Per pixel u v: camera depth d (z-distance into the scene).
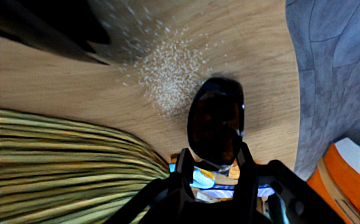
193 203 0.050
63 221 0.100
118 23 0.060
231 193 0.293
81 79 0.082
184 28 0.060
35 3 0.055
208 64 0.084
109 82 0.082
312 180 2.751
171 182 0.062
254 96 0.105
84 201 0.102
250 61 0.085
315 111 1.222
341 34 0.680
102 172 0.110
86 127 0.110
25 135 0.098
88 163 0.106
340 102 1.147
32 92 0.090
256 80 0.096
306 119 1.291
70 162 0.102
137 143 0.136
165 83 0.088
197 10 0.055
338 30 0.663
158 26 0.059
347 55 0.776
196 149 0.088
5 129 0.095
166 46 0.066
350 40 0.711
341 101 1.137
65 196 0.101
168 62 0.075
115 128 0.122
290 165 0.201
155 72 0.078
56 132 0.102
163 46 0.066
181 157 0.094
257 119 0.122
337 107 1.201
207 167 0.102
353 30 0.678
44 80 0.084
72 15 0.056
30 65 0.078
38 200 0.096
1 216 0.091
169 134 0.133
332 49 0.740
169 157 0.175
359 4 0.614
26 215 0.093
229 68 0.088
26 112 0.102
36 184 0.096
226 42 0.074
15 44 0.072
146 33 0.061
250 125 0.127
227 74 0.091
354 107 1.217
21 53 0.074
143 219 0.061
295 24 0.632
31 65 0.078
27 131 0.098
